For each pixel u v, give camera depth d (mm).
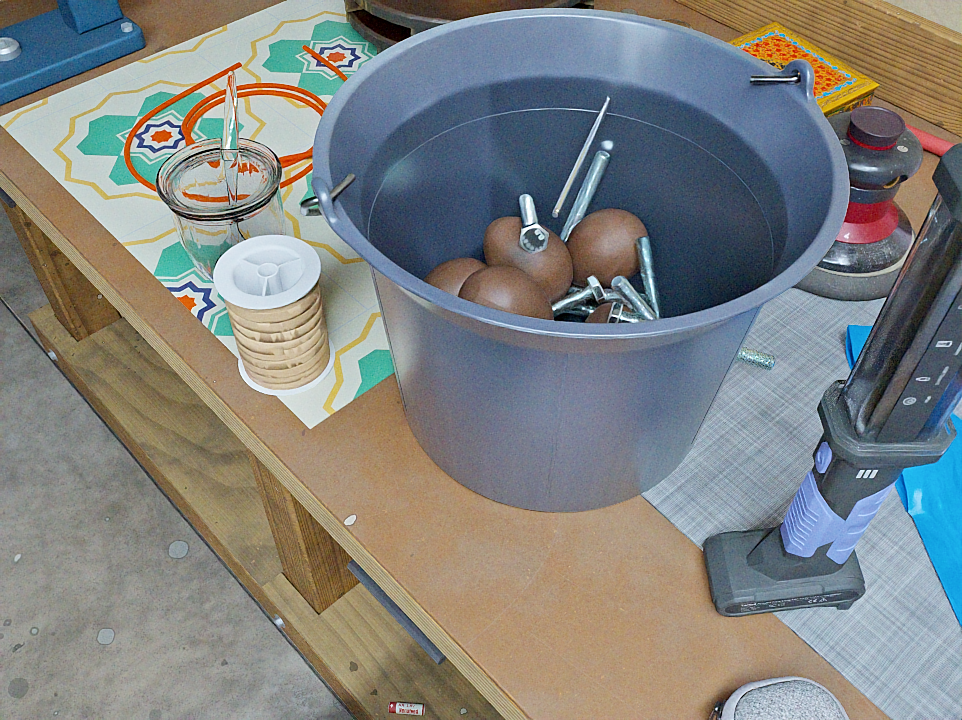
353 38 1053
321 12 1090
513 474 607
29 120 940
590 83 667
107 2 1008
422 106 634
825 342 754
